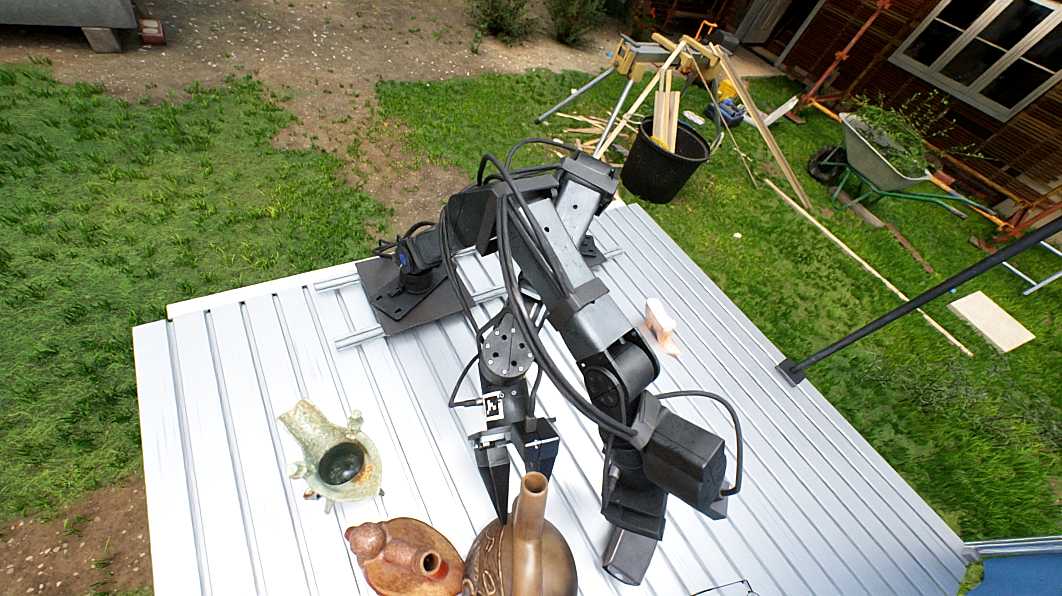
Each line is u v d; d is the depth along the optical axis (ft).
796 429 2.769
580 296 1.215
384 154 7.615
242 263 5.360
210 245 5.401
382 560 1.525
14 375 3.926
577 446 2.269
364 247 5.995
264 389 2.052
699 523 2.181
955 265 11.066
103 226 5.158
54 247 4.819
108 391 4.051
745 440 2.607
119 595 3.208
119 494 3.586
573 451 2.245
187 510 1.648
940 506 5.937
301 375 2.145
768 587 2.069
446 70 10.493
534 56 12.738
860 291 9.078
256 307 2.275
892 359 7.659
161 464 1.719
